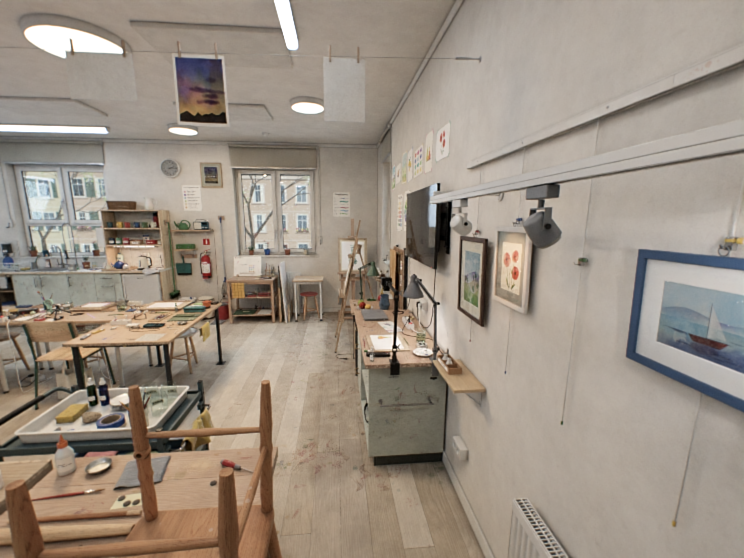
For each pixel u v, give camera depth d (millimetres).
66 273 5243
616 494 916
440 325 2465
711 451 680
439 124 2421
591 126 987
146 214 5719
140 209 5707
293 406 3125
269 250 6056
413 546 1784
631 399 865
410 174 3368
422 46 2546
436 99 2483
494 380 1625
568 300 1097
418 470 2329
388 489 2163
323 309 6309
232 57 2656
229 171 5726
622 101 849
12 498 571
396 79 3145
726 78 645
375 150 5881
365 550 1762
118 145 5497
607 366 941
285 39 2454
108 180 5579
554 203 1160
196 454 1313
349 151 5845
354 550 1762
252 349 4500
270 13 2145
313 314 6184
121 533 964
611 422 930
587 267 1012
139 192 5657
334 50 2611
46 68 2929
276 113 4158
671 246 756
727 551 654
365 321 3054
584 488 1036
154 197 5693
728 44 641
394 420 2311
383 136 4911
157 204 5717
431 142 2620
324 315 6121
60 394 3219
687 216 721
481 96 1723
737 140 364
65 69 2949
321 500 2076
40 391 3378
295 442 2619
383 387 2257
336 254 6155
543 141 1216
